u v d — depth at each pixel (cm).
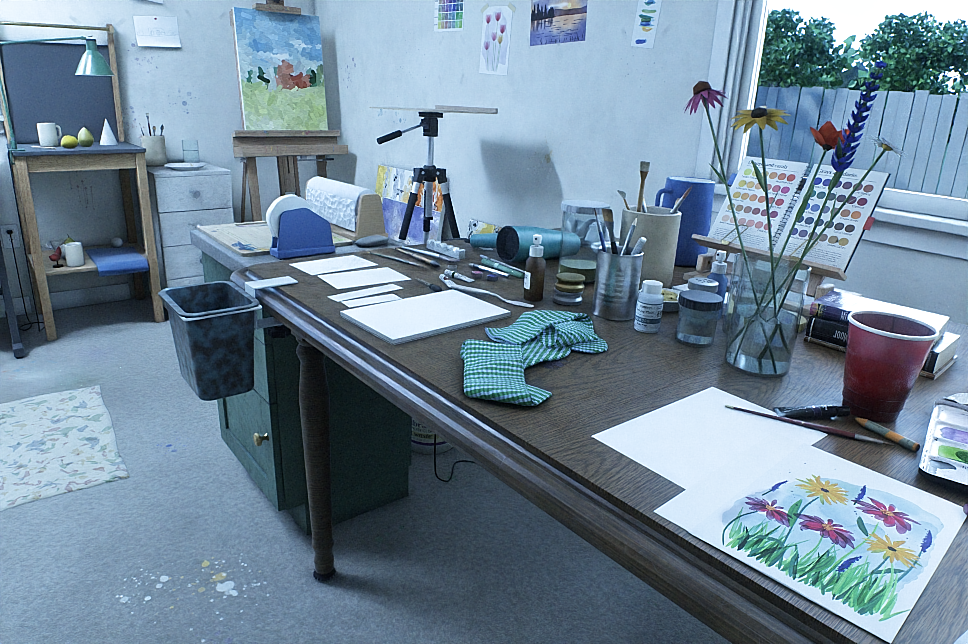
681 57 188.0
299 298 108.8
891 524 54.6
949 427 72.0
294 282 116.5
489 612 143.2
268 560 155.5
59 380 243.4
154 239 297.5
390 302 106.1
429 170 236.7
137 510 170.7
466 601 146.1
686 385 81.7
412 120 303.4
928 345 69.3
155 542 159.0
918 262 148.7
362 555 159.2
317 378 131.9
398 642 133.7
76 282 323.6
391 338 90.3
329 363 154.8
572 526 57.3
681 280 132.5
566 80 224.5
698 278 105.1
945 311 146.0
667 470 62.1
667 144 197.3
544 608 145.1
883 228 152.4
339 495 168.3
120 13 301.7
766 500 57.6
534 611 144.0
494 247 146.5
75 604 137.5
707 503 56.9
